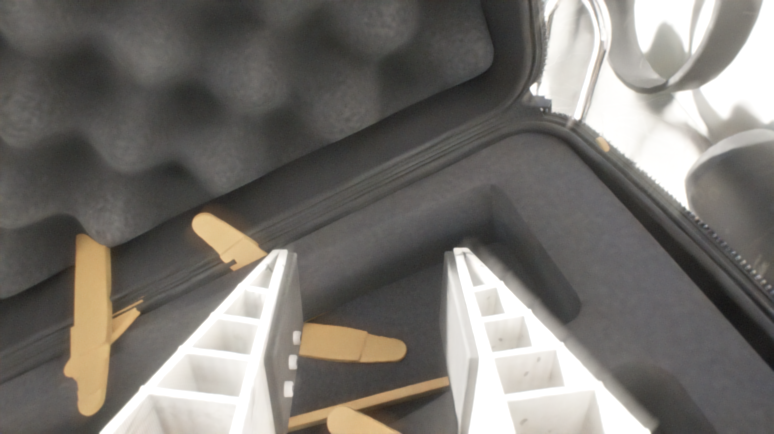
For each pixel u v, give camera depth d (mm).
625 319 156
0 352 213
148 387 80
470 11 205
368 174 208
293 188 219
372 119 217
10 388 210
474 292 101
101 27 181
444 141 209
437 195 202
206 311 206
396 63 226
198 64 195
